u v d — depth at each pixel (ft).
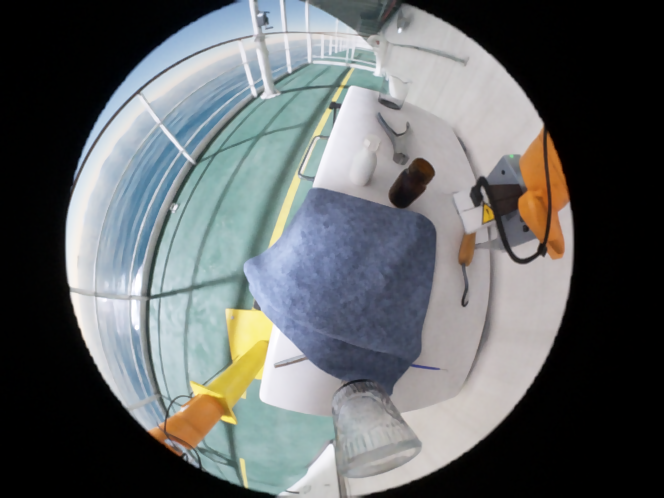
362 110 1.058
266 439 1.437
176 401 1.388
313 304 0.608
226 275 2.605
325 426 1.713
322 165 0.862
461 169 0.918
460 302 0.638
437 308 0.638
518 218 0.211
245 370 1.300
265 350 2.015
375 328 0.572
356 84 4.944
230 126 3.861
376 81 5.391
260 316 2.394
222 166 3.309
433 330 0.607
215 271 2.619
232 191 3.080
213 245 2.754
